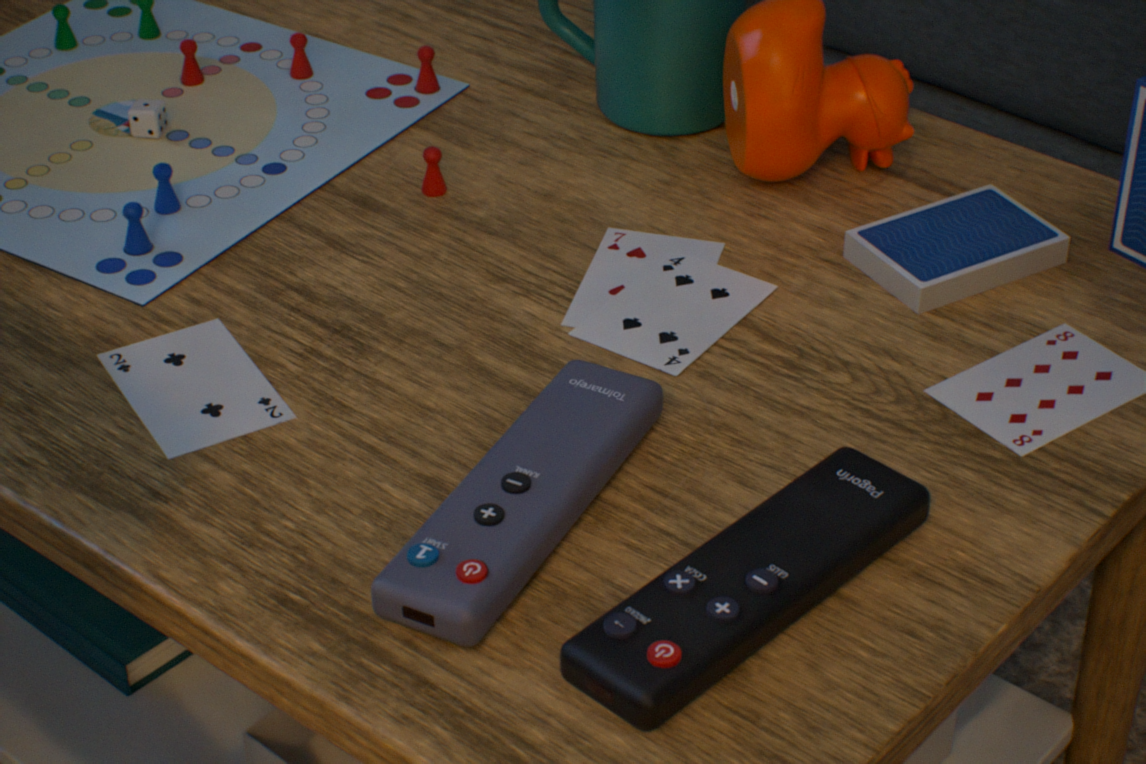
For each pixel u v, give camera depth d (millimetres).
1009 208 994
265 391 898
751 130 1003
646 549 811
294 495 840
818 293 960
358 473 852
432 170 1028
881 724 733
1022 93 1445
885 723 733
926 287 938
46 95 1120
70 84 1131
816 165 1058
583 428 840
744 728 731
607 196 1034
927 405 888
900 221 984
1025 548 811
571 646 736
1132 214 969
